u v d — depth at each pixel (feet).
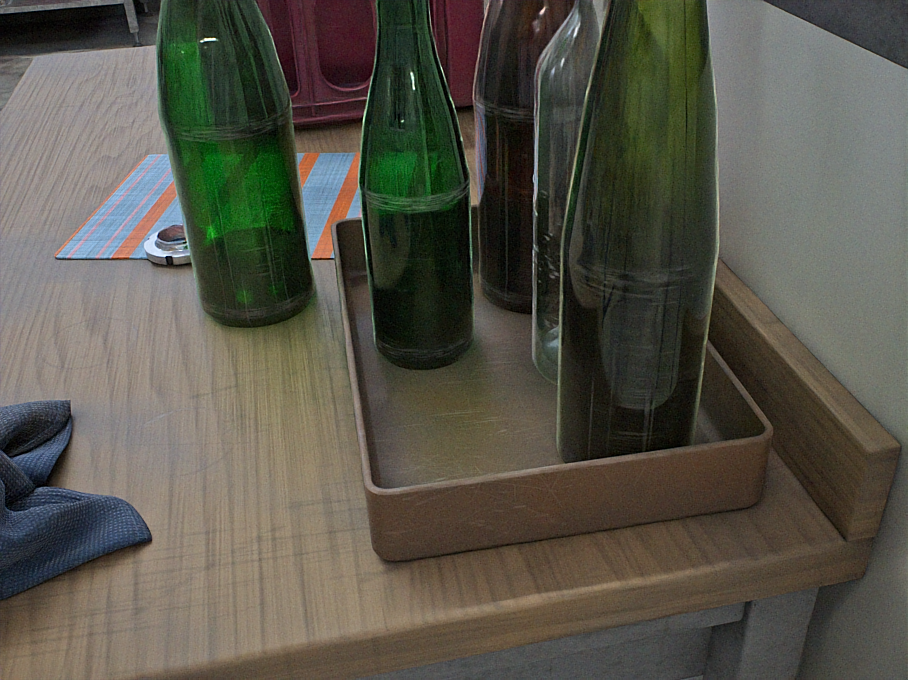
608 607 1.515
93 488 1.743
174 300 2.327
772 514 1.617
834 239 1.607
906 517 1.516
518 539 1.561
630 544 1.570
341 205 2.750
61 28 15.282
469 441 1.791
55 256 2.543
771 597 1.668
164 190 2.895
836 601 1.771
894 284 1.462
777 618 1.704
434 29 3.538
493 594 1.491
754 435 1.613
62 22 15.622
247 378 2.027
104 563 1.581
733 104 1.896
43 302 2.344
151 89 3.784
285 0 3.366
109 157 3.166
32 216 2.785
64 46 14.331
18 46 14.437
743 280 1.961
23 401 1.987
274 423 1.889
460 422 1.841
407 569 1.543
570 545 1.574
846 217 1.563
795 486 1.674
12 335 2.216
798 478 1.682
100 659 1.414
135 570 1.565
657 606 1.539
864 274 1.536
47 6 13.554
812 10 1.570
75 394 2.002
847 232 1.566
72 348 2.157
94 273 2.464
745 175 1.888
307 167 3.007
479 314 2.182
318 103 3.248
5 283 2.436
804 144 1.658
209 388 2.001
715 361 1.742
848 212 1.556
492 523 1.531
